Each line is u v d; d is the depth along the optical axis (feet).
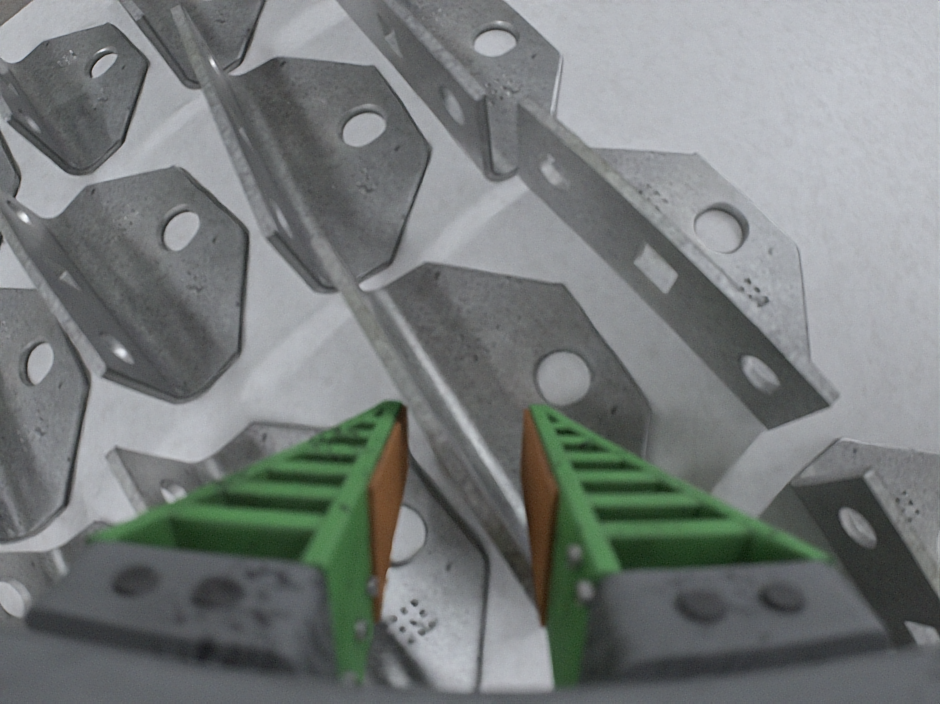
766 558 0.200
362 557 0.241
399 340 0.470
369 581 0.253
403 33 0.446
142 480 0.353
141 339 0.488
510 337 0.473
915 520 0.404
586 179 0.397
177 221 0.543
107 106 0.586
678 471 0.444
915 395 0.443
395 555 0.442
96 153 0.567
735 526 0.212
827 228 0.492
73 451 0.478
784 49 0.553
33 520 0.457
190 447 0.478
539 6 0.586
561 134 0.387
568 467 0.275
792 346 0.335
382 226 0.510
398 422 0.353
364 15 0.514
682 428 0.453
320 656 0.164
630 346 0.475
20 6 2.129
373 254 0.503
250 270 0.520
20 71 0.622
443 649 0.409
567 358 0.476
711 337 0.402
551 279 0.496
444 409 0.453
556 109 0.545
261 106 0.561
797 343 0.454
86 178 0.572
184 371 0.484
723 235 0.496
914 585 0.305
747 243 0.481
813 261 0.484
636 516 0.235
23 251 0.399
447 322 0.480
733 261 0.477
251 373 0.492
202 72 0.432
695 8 0.574
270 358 0.495
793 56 0.549
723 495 0.436
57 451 0.474
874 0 0.571
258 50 0.600
